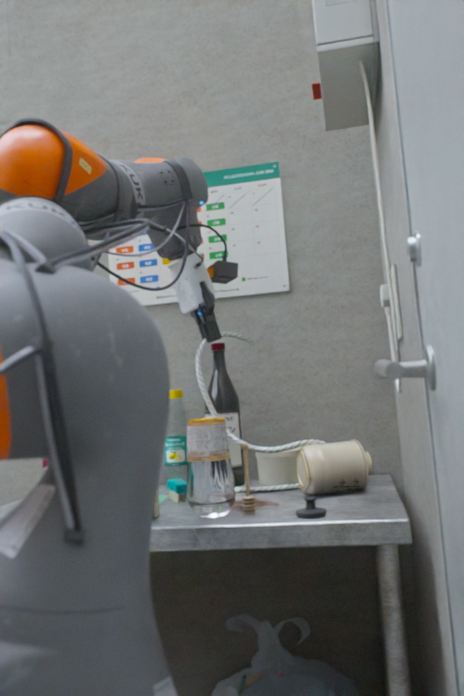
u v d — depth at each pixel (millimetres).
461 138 434
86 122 1512
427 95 563
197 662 1351
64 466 458
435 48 502
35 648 445
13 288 488
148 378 519
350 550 1308
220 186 1429
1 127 1556
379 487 1137
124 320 514
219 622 1349
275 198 1401
